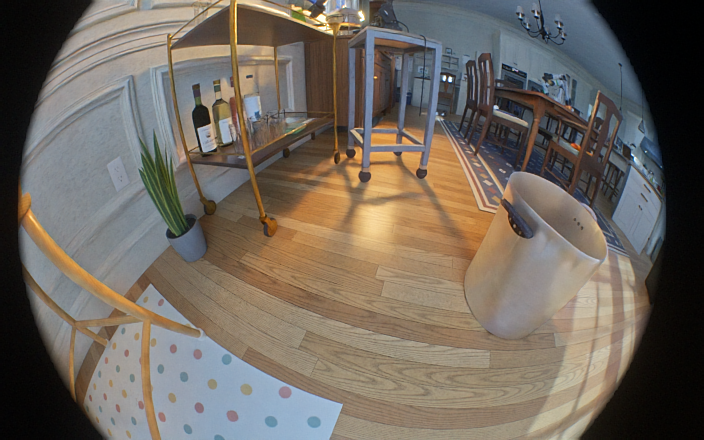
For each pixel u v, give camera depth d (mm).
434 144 1739
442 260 649
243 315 487
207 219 837
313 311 515
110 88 242
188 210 771
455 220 826
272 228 730
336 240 741
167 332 385
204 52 585
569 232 347
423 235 755
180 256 641
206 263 628
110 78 228
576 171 694
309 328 473
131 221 492
